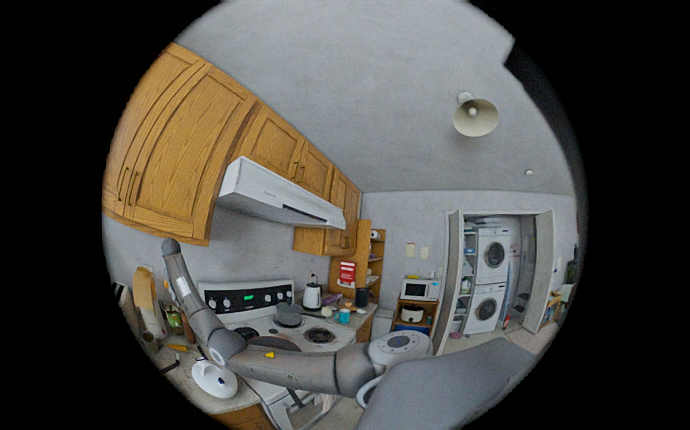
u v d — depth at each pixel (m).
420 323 1.453
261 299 0.816
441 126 0.930
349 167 1.859
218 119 0.385
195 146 0.326
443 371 0.058
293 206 0.613
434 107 0.776
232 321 0.578
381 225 2.402
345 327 0.860
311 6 0.184
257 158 0.595
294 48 0.457
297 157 0.834
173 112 0.190
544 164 0.557
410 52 0.431
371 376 0.123
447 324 1.224
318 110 0.986
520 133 0.537
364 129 1.165
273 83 0.698
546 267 0.623
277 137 0.689
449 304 1.378
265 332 0.615
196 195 0.361
